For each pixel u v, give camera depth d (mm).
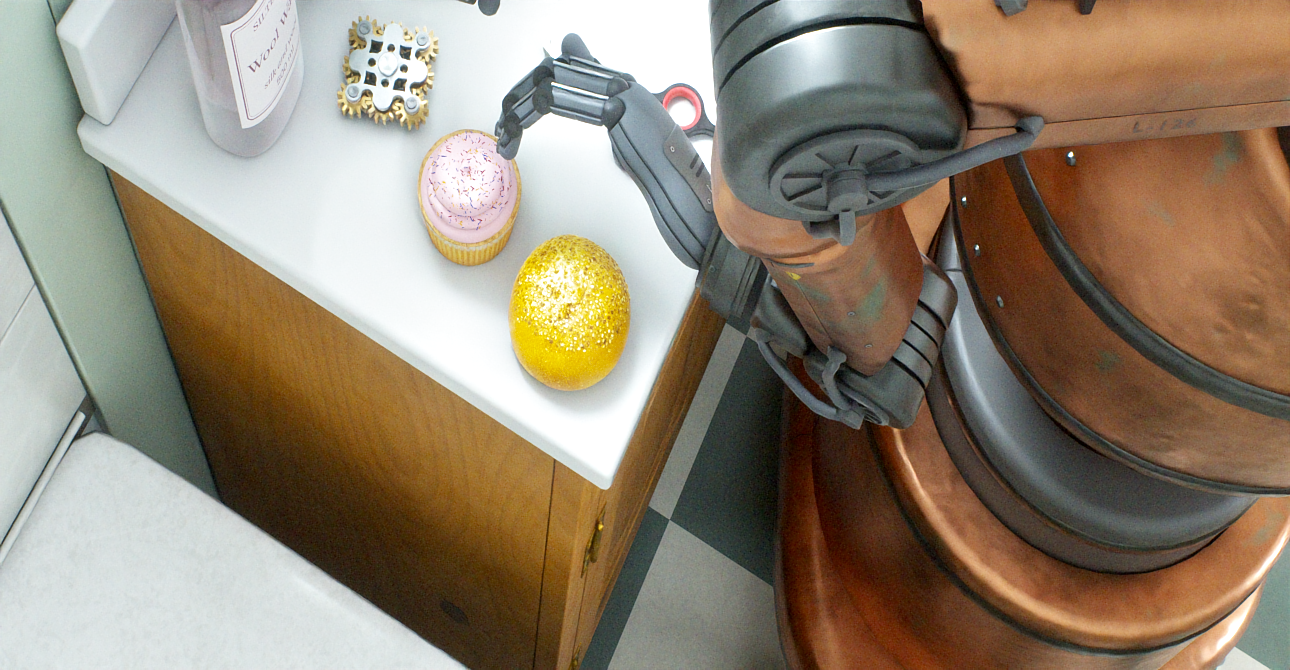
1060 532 1252
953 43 587
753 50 594
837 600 1507
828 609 1503
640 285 991
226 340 1181
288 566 1158
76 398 1166
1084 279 950
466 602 1359
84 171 1040
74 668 1120
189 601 1143
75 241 1065
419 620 1482
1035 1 586
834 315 786
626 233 1001
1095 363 999
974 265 1088
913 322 880
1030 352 1056
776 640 1760
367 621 1152
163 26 1002
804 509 1534
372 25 1015
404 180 996
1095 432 1067
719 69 613
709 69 1044
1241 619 1548
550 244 961
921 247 1365
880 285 768
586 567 1239
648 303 988
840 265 727
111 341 1178
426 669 1145
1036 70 593
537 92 893
